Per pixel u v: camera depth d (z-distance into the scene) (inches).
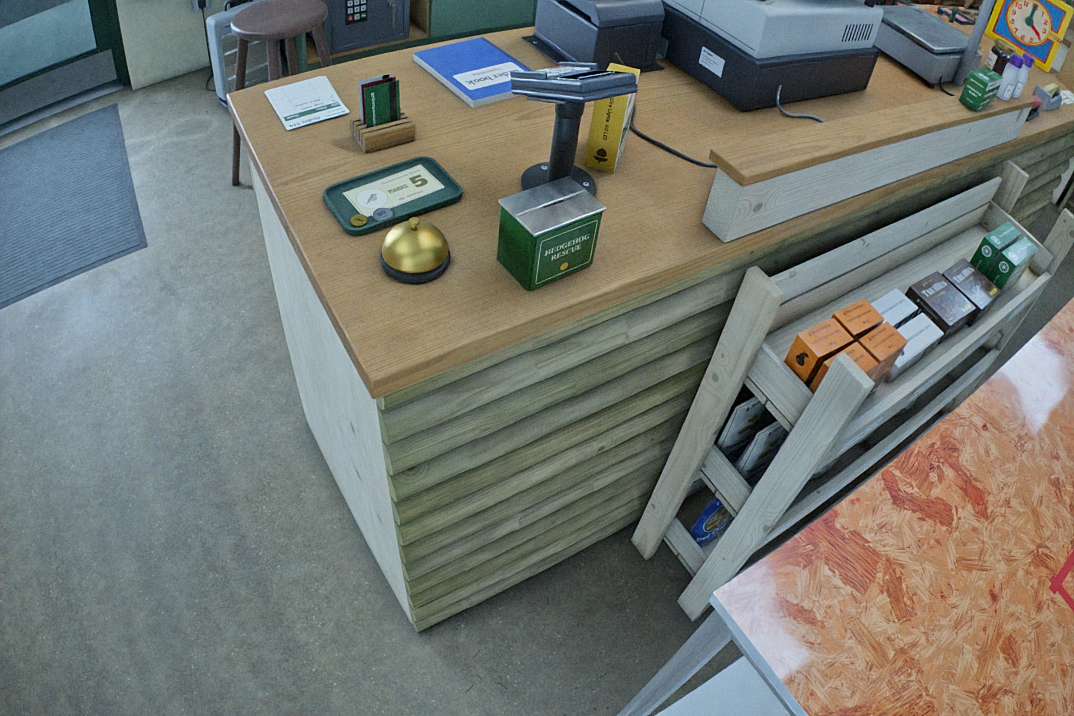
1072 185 113.35
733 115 46.98
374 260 33.53
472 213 36.55
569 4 47.43
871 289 51.60
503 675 54.96
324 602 57.30
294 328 52.32
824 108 50.16
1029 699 21.79
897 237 49.18
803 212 39.75
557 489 49.54
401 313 31.45
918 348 45.29
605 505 57.93
